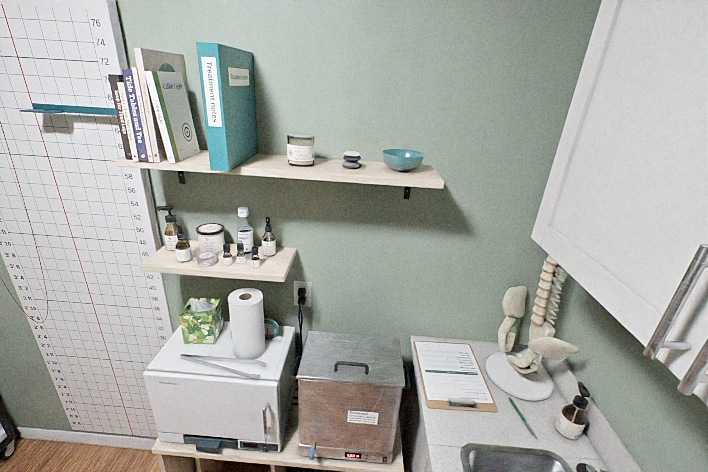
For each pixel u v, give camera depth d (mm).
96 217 1276
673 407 790
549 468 987
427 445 1000
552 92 1029
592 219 615
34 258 1367
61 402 1710
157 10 1000
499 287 1312
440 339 1411
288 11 983
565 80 1014
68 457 1763
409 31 986
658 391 831
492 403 1132
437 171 1145
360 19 981
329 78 1048
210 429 1228
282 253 1243
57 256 1357
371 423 1163
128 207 1252
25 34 1037
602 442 980
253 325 1155
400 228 1236
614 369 974
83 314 1470
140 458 1778
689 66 449
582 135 661
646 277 492
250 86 1027
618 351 964
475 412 1101
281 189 1201
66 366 1604
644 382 872
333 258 1301
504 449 990
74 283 1406
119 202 1246
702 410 725
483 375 1245
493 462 1000
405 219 1221
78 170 1205
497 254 1256
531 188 1150
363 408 1136
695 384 365
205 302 1229
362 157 1140
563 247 683
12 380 1679
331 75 1044
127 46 1044
